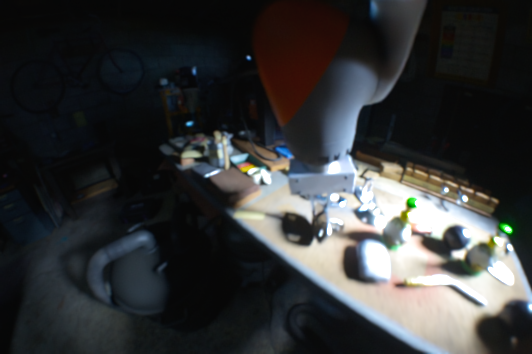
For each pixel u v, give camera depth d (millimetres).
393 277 212
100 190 1694
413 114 1376
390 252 256
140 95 2027
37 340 412
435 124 1228
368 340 648
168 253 593
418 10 61
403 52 102
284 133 216
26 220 984
